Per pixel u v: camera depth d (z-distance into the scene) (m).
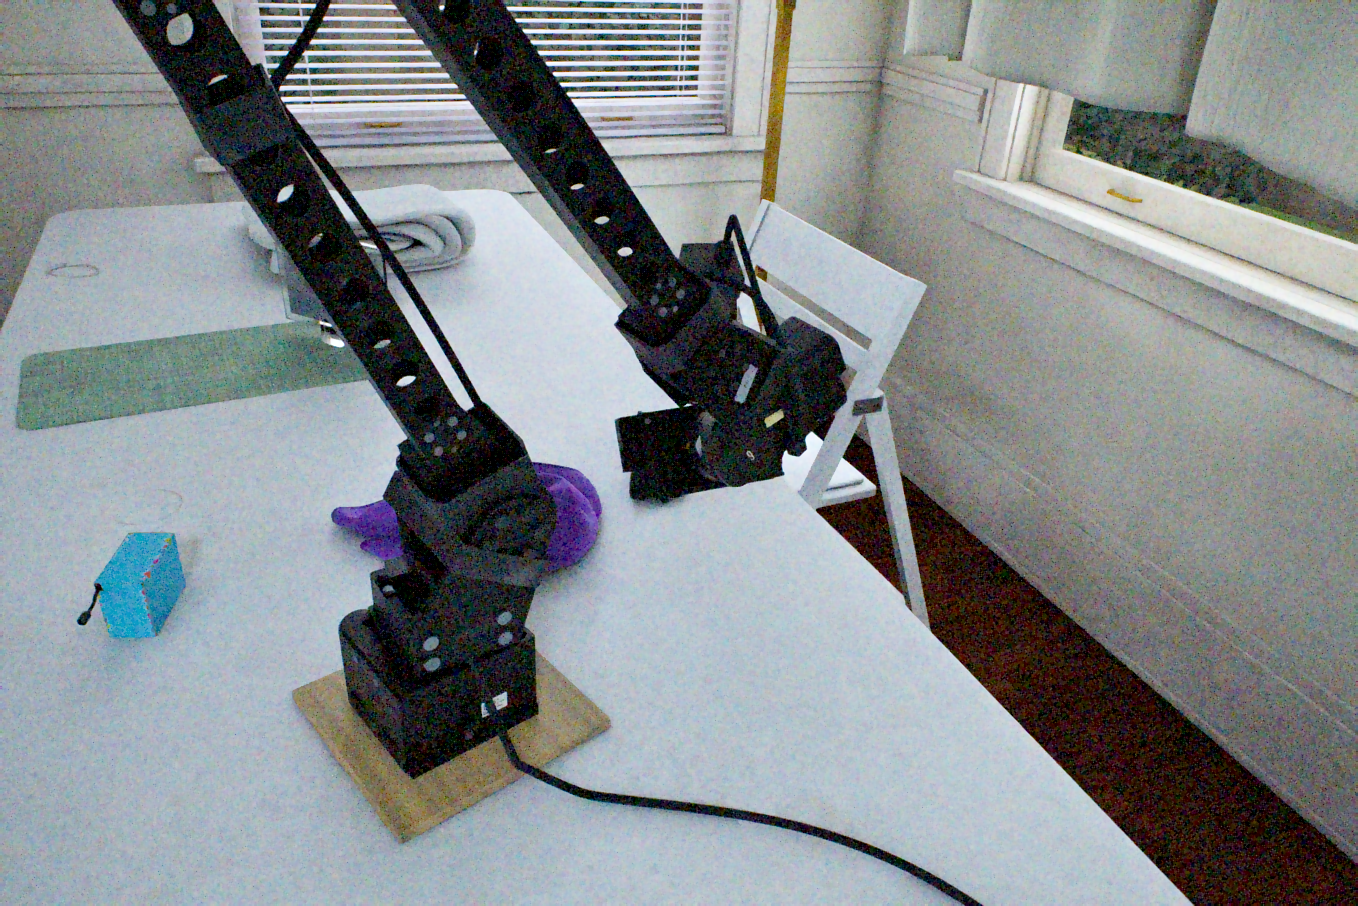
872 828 0.623
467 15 0.507
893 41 2.323
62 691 0.691
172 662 0.722
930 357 2.369
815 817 0.629
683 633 0.779
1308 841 1.567
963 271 2.212
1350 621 1.502
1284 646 1.611
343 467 0.972
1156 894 0.591
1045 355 2.015
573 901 0.568
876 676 0.747
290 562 0.834
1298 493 1.550
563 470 0.978
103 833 0.591
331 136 2.027
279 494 0.924
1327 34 0.999
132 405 1.058
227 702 0.690
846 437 1.490
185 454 0.979
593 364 1.214
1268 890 1.483
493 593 0.612
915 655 0.770
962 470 2.298
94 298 1.318
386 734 0.638
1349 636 1.507
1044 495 2.064
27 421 1.016
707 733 0.687
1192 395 1.704
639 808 0.628
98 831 0.592
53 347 1.178
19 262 1.874
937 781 0.660
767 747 0.679
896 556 1.691
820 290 1.579
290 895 0.562
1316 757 1.573
